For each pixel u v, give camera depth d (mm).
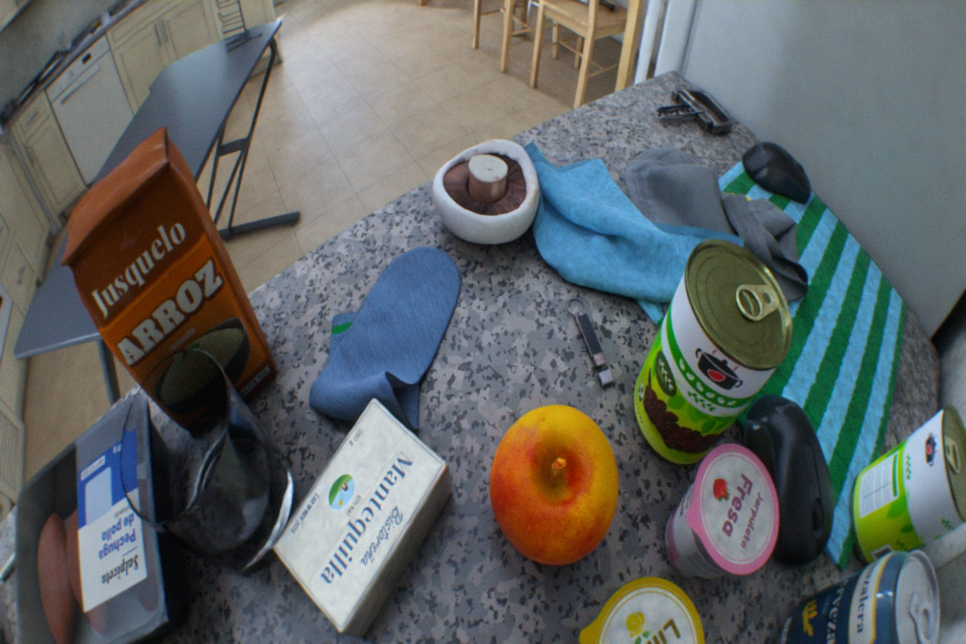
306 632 208
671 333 223
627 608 168
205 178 1937
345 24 2962
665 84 550
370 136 2039
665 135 472
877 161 350
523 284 343
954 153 229
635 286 326
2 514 716
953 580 134
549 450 200
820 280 354
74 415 1169
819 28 354
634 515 249
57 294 538
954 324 308
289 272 349
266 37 1060
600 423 282
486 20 2894
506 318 326
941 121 235
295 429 275
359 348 305
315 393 277
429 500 220
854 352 307
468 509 252
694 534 193
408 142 2001
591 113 486
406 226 376
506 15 2173
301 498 250
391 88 2307
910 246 336
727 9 468
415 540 226
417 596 224
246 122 2214
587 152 441
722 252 221
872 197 375
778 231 354
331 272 348
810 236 389
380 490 217
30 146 1354
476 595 226
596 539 190
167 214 171
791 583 214
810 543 206
